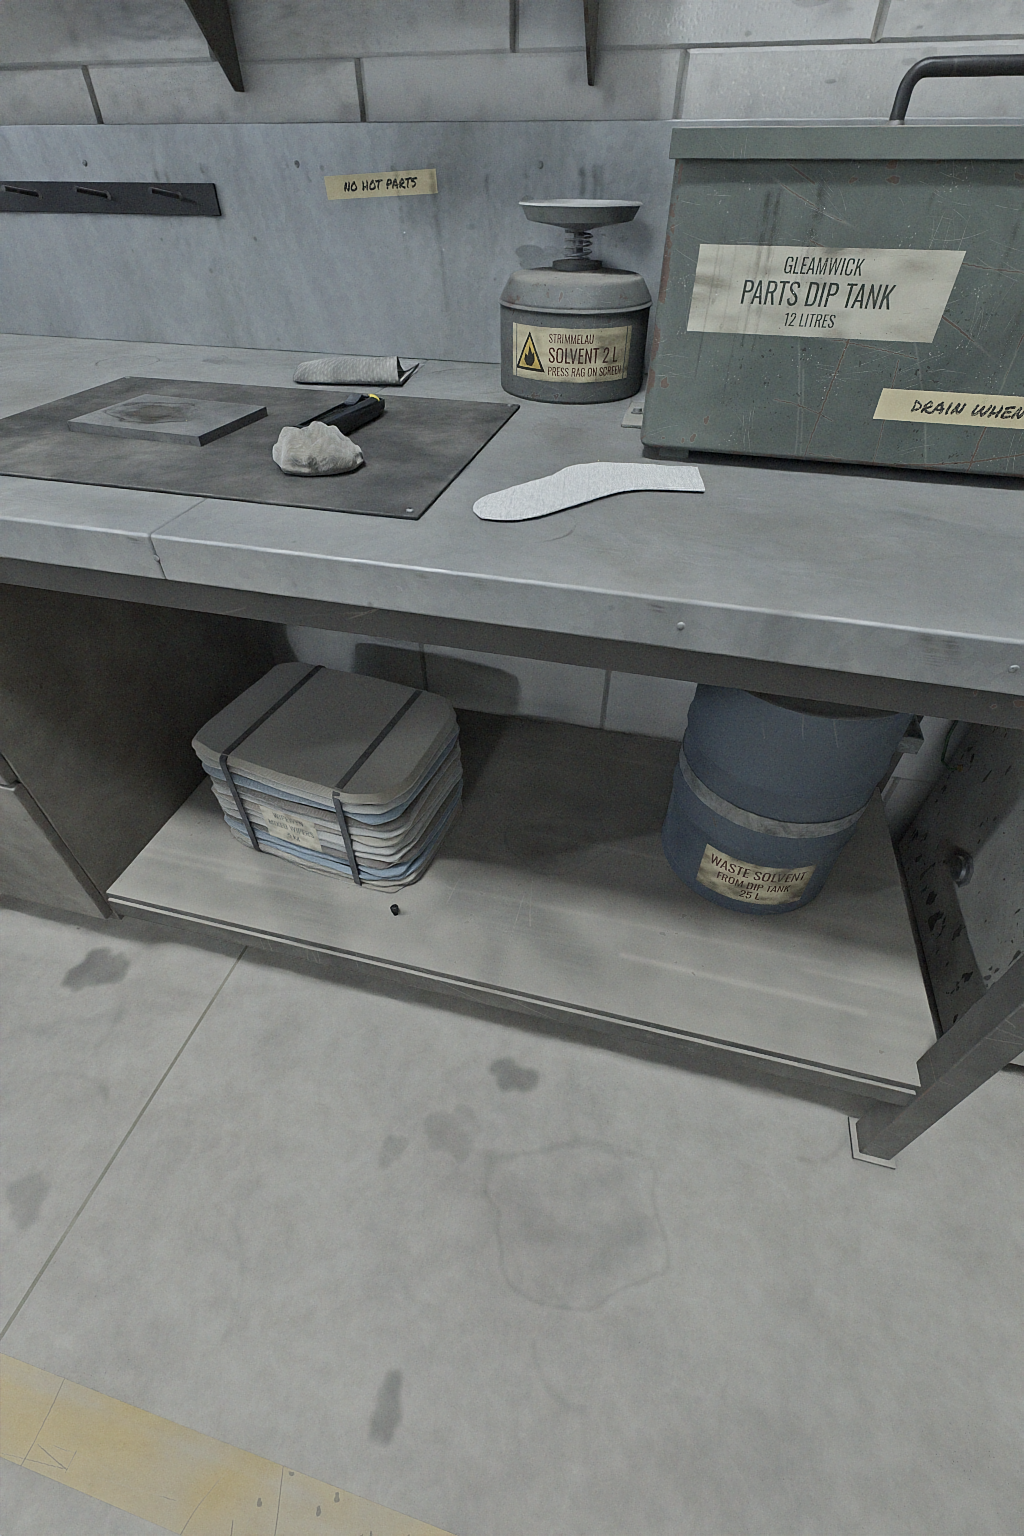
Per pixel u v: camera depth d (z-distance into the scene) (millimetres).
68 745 955
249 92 868
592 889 1080
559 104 803
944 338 536
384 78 827
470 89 814
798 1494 744
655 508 565
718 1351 834
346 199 889
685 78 763
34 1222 933
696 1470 758
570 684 1375
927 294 521
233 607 595
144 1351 832
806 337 558
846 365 564
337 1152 1001
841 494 591
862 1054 880
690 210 523
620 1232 927
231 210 930
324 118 867
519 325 779
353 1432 779
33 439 688
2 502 570
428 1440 775
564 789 1253
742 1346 838
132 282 1027
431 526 535
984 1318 859
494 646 552
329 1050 1116
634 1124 1031
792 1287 882
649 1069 1094
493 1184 970
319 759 979
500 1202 953
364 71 827
